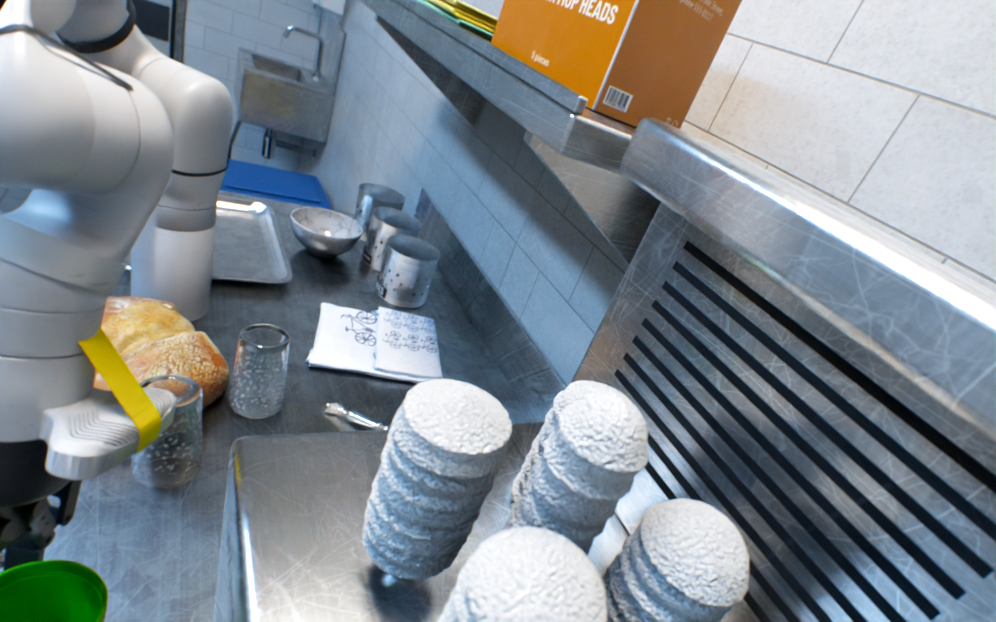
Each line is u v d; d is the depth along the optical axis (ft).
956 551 0.749
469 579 0.590
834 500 0.895
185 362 1.884
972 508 0.735
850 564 0.867
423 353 2.856
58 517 1.214
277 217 3.573
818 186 1.625
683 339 1.177
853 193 1.539
